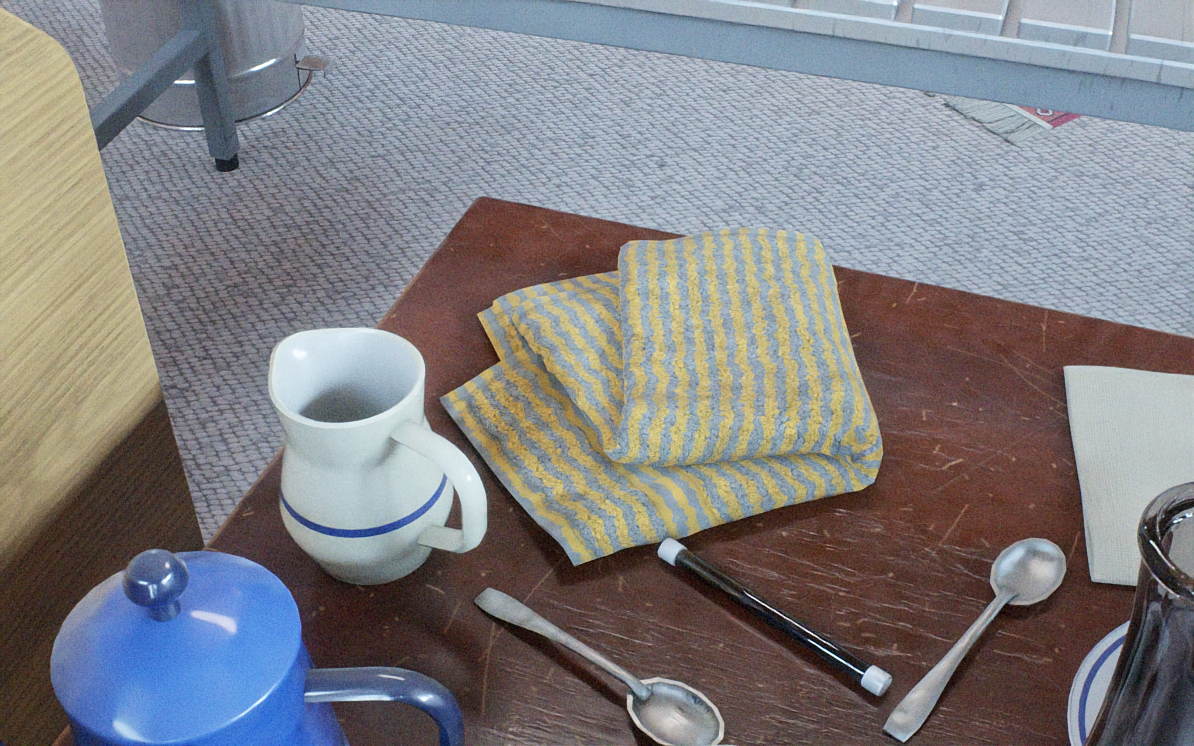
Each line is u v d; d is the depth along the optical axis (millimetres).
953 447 726
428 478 640
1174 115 781
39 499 795
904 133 2080
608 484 686
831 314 767
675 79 2206
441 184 2003
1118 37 774
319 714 487
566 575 669
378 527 630
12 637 797
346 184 2009
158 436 893
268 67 2110
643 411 685
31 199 737
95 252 796
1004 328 796
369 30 2345
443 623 649
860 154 2041
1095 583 658
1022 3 805
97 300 807
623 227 873
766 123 2107
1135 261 1844
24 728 824
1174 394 744
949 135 2075
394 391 655
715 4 815
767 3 805
